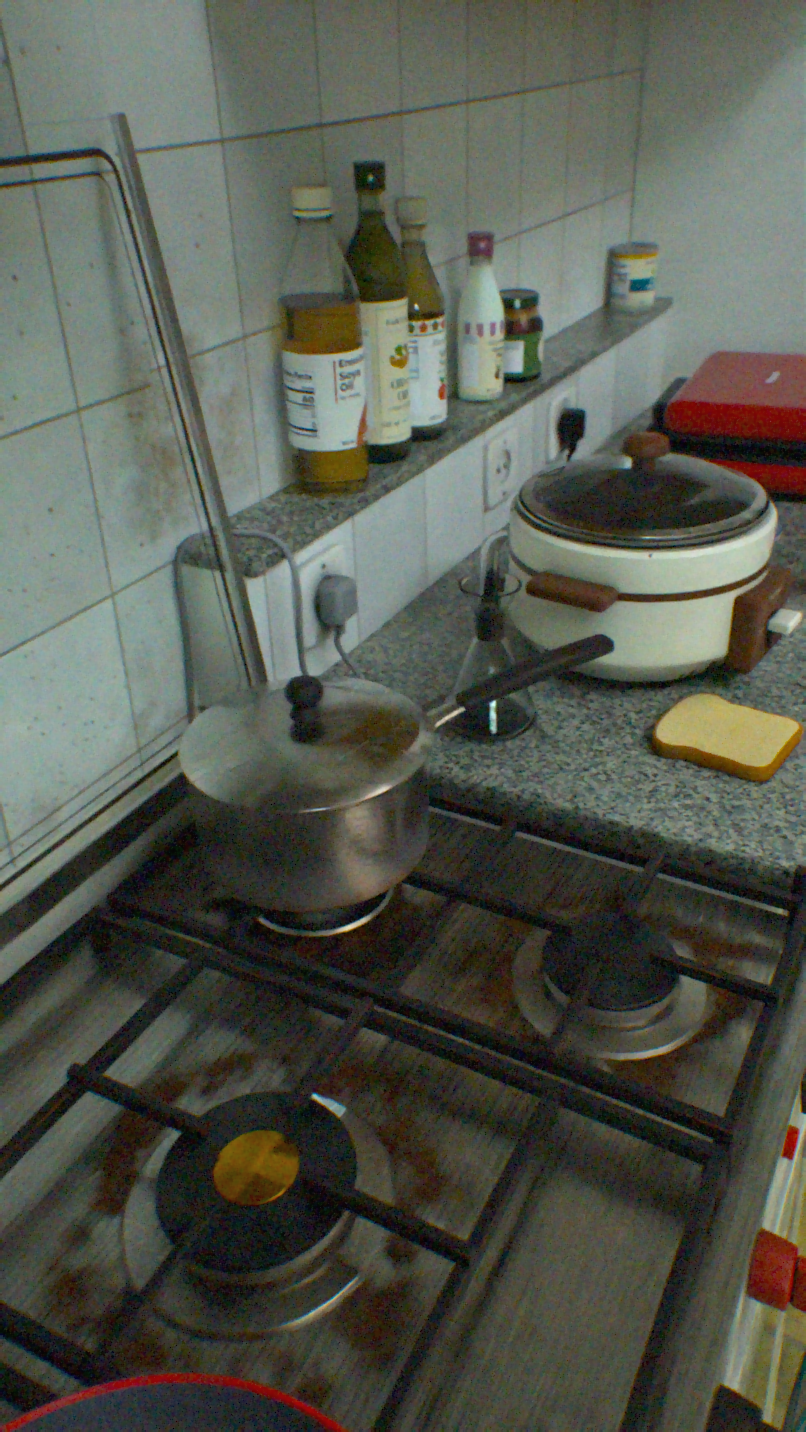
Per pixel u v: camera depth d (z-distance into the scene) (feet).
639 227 6.060
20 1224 2.209
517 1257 2.118
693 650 3.469
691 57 5.639
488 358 4.466
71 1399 1.643
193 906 2.957
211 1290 2.083
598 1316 2.029
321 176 3.593
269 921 2.885
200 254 3.174
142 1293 1.933
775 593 3.523
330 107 3.566
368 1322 2.024
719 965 2.739
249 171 3.289
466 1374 1.952
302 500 3.652
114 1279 2.108
